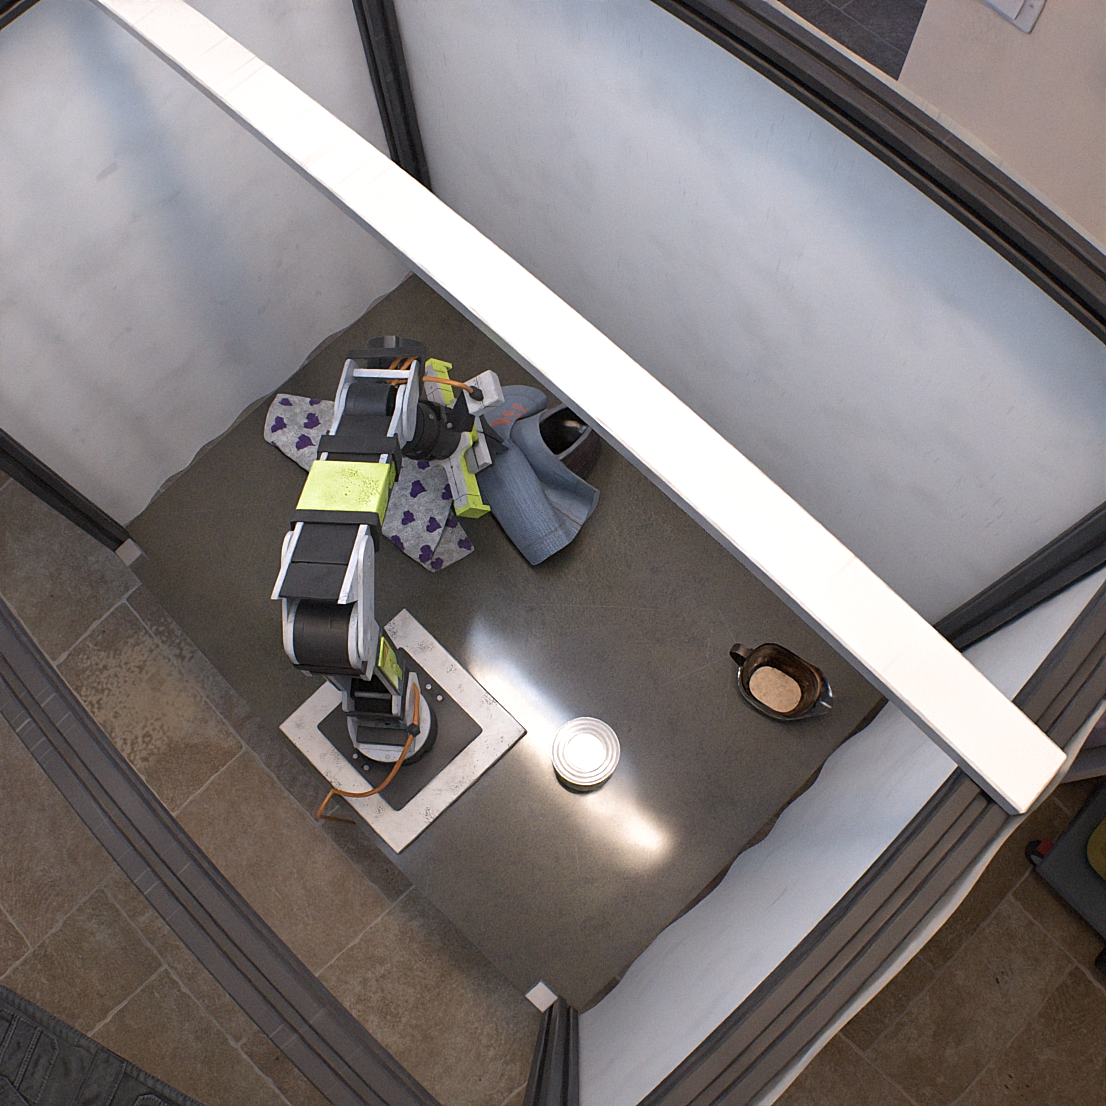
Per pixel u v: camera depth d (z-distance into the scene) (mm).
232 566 1328
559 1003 1095
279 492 1355
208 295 1145
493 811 1232
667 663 1278
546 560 1320
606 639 1289
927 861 453
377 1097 429
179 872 454
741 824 1219
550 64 854
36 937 1867
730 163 772
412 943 1861
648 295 1058
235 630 1303
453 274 521
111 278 999
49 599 2070
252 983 443
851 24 2470
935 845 450
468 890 1205
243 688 1281
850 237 730
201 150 960
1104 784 1762
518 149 1027
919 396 811
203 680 2014
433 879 1209
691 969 844
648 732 1254
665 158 837
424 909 1879
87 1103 1761
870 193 674
